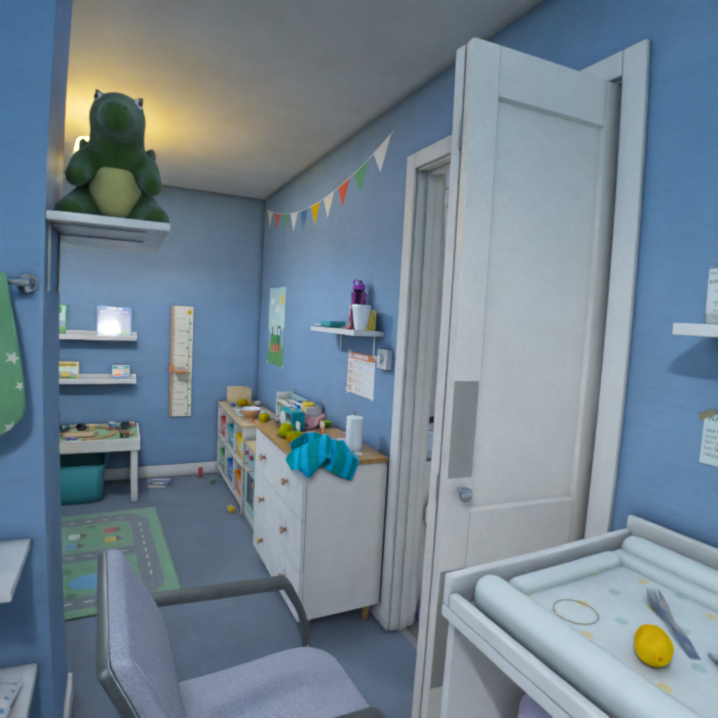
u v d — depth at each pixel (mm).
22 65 1107
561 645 666
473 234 1038
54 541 1382
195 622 2083
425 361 2056
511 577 908
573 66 1267
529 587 861
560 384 1173
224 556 2689
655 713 538
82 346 3582
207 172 3338
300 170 3201
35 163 1142
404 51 1689
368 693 1732
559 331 1157
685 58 997
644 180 1091
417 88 1965
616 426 1135
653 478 1064
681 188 1013
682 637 736
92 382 3547
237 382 4135
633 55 1092
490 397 1104
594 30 1204
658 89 1055
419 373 2033
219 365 4054
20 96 1113
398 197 2098
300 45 1683
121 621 784
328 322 2471
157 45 1708
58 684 1359
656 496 1057
